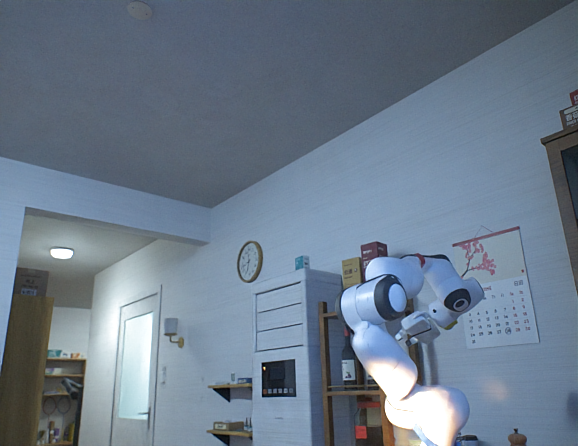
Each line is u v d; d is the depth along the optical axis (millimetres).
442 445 1235
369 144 2814
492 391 2002
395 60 2354
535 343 1904
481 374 2051
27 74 2361
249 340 3393
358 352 1230
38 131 2868
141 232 3769
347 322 1299
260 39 2181
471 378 2082
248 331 3421
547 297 1899
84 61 2284
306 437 2344
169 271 4592
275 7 2002
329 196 3005
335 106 2720
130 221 3641
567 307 1837
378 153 2745
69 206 3367
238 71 2394
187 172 3469
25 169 3235
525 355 1925
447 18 2095
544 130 2026
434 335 1677
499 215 2114
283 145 3134
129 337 5109
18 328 3197
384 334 1235
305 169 3241
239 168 3435
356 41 2215
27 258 5450
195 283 4151
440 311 1576
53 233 4653
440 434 1232
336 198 2952
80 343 8498
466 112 2339
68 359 8028
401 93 2621
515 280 2004
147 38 2151
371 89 2577
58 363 8166
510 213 2077
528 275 1972
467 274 2178
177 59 2292
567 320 1829
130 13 1995
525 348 1930
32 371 3188
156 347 4492
